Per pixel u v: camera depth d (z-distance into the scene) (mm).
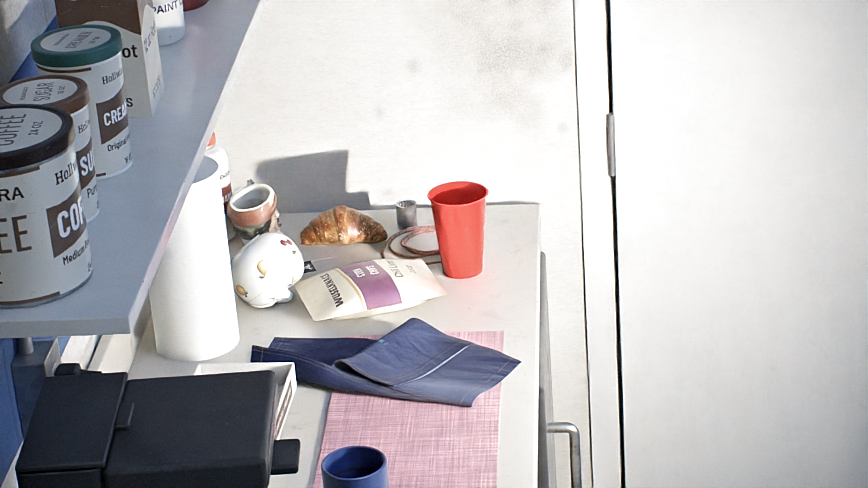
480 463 2656
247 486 2085
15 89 2066
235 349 3002
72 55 2124
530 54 3341
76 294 1937
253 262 3058
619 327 3598
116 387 2216
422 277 3106
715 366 3568
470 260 3150
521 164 3425
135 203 2129
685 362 3568
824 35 3299
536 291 3111
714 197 3431
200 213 2890
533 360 2909
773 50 3315
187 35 2621
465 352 2928
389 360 2898
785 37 3304
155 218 2090
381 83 3377
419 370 2881
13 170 1861
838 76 3328
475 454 2677
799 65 3323
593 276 3500
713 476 3663
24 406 2455
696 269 3490
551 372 3477
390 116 3401
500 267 3196
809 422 3605
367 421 2776
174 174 2195
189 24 2662
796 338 3536
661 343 3554
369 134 3417
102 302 1917
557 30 3321
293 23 3341
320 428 2772
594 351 3561
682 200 3437
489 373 2869
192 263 2913
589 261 3488
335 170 3448
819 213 3433
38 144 1868
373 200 3468
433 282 3109
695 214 3446
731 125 3374
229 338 2994
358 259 3259
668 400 3602
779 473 3653
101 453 2088
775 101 3352
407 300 3063
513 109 3384
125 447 2114
